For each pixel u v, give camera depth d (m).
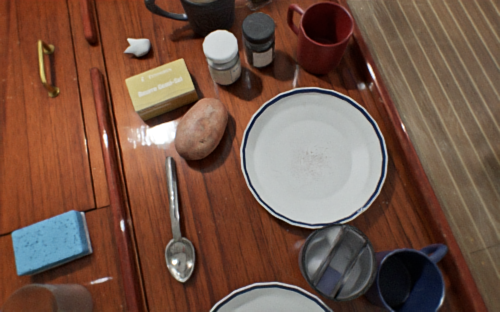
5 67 0.621
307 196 0.528
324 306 0.450
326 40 0.613
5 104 0.597
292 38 0.621
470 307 0.459
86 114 0.586
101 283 0.501
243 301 0.474
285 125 0.563
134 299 0.474
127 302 0.472
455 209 1.238
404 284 0.484
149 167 0.554
